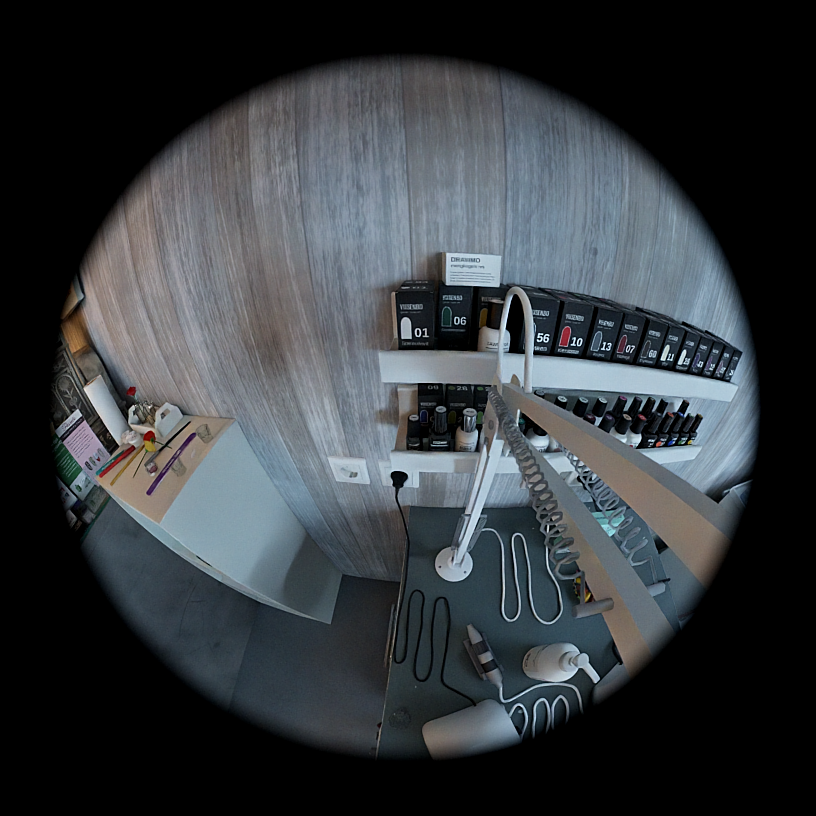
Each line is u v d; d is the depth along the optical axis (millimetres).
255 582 473
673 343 190
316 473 554
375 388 394
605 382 222
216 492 403
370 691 620
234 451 467
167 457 375
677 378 198
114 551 309
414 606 390
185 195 204
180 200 207
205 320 340
